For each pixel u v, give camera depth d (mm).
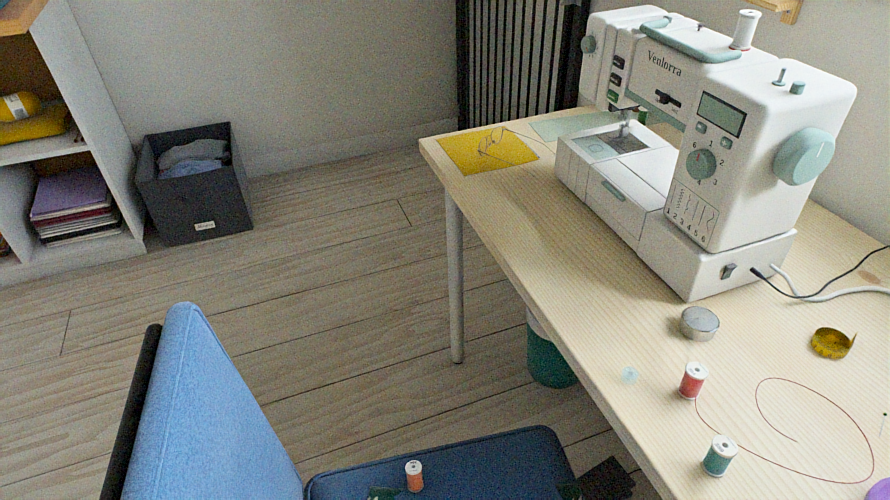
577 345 732
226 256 2054
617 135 982
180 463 458
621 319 767
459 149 1154
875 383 673
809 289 804
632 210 844
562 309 785
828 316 761
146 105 2157
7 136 1731
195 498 465
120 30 1976
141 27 1994
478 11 2347
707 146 684
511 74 2023
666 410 651
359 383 1586
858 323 750
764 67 676
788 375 686
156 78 2112
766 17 1017
